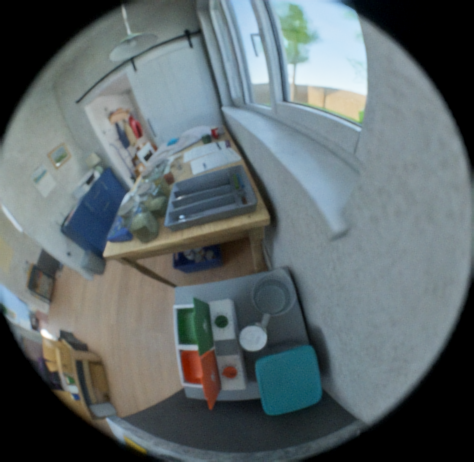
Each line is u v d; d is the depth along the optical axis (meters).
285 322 0.371
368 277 0.125
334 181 0.219
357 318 0.136
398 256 0.075
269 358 0.213
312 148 0.310
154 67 0.781
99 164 1.580
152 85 0.978
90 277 1.264
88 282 1.283
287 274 0.473
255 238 0.608
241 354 0.307
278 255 0.698
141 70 0.747
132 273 1.290
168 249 0.615
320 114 0.242
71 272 1.468
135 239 0.547
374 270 0.114
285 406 0.112
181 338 0.356
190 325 0.404
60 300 1.064
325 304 0.255
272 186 0.526
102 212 1.493
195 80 1.078
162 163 0.660
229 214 0.499
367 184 0.111
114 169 1.764
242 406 0.192
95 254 1.401
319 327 0.281
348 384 0.084
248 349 0.268
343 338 0.163
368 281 0.124
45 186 0.618
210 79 1.095
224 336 0.327
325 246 0.243
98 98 1.228
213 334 0.335
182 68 0.904
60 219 0.915
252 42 0.215
